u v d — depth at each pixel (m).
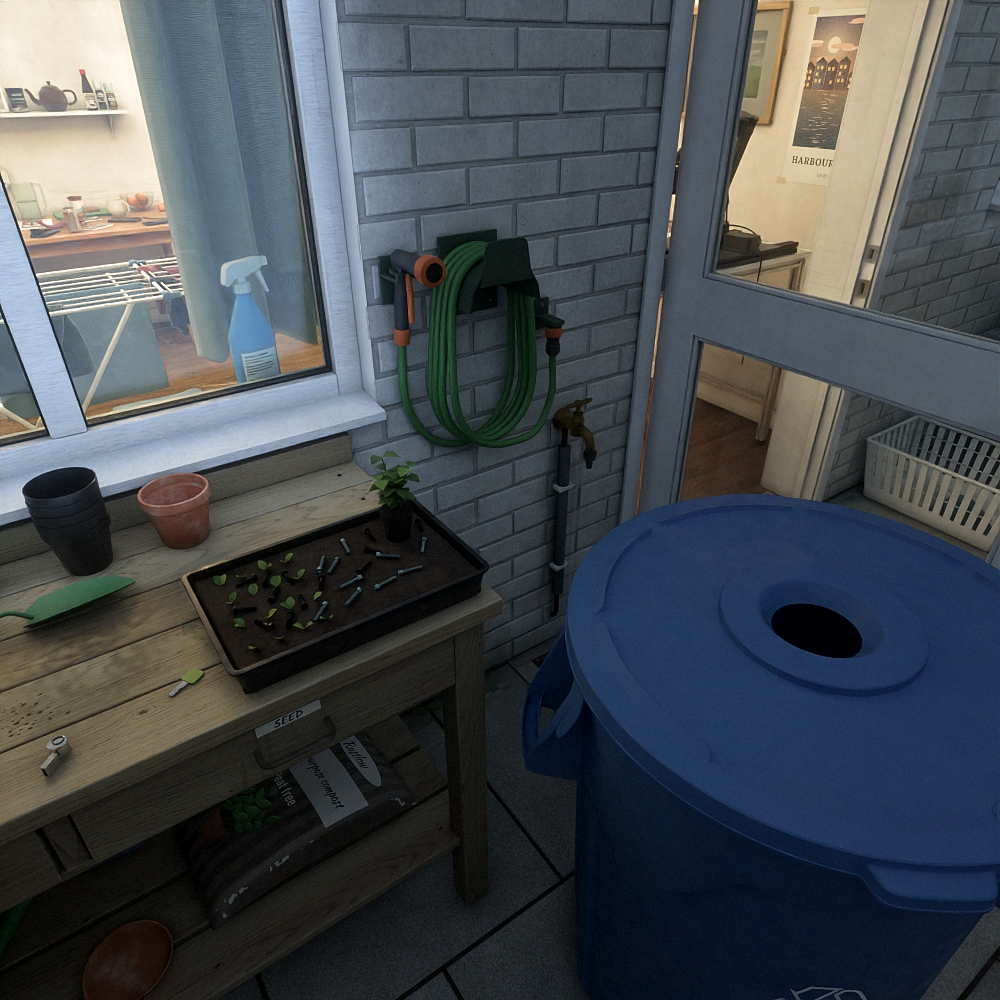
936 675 0.894
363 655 0.980
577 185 1.509
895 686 0.866
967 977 1.382
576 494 1.954
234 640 0.942
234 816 1.344
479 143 1.340
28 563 1.163
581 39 1.368
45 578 1.129
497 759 1.812
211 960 1.205
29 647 0.996
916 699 0.860
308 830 1.324
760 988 0.934
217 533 1.234
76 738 0.861
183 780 0.900
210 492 1.309
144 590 1.103
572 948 1.427
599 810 1.004
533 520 1.898
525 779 1.761
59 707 0.903
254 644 0.936
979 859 0.689
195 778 0.910
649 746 0.803
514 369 1.602
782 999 0.931
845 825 0.719
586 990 1.339
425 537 1.129
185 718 0.887
